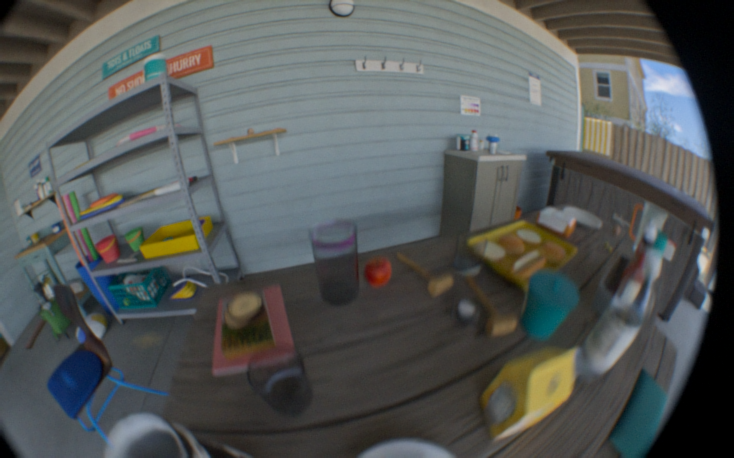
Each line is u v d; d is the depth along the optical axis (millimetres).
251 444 221
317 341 407
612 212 939
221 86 1305
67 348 910
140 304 1403
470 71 1549
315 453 212
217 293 569
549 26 1233
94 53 821
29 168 900
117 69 970
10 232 866
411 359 341
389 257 649
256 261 1927
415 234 2129
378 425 243
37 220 1136
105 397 688
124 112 1044
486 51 1471
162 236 1495
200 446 117
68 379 378
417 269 556
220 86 1304
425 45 1410
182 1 895
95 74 927
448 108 1689
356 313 466
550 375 139
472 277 507
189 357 368
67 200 1073
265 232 1840
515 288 432
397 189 1897
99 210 1056
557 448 100
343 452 211
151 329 1314
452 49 1444
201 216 1669
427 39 1394
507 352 296
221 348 356
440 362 322
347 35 1312
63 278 1118
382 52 1402
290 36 1260
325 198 1808
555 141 2062
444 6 1247
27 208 958
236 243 1810
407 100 1595
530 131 1934
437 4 1236
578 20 751
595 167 1044
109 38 818
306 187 1741
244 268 1918
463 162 1616
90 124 882
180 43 1078
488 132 1833
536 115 1848
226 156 1520
